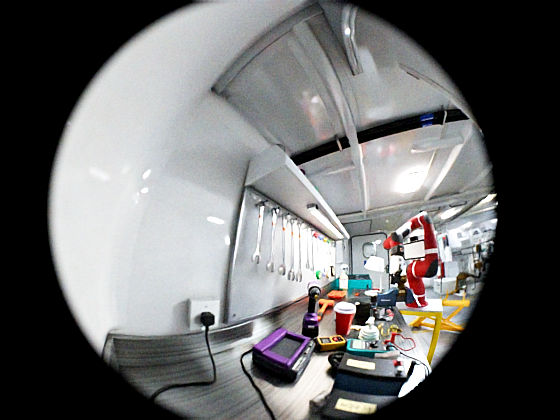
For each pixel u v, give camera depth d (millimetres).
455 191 668
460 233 1765
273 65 338
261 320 410
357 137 579
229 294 338
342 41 177
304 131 658
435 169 583
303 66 328
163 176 264
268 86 432
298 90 438
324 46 230
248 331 352
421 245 625
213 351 238
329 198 1389
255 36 192
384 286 2014
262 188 521
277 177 441
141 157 185
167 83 100
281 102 506
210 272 329
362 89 356
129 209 186
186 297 256
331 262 1267
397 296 504
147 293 186
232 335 303
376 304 573
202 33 58
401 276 525
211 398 85
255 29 142
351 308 396
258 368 208
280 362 202
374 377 83
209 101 392
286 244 655
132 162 150
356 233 2910
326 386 131
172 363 143
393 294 512
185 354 180
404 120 383
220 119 435
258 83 419
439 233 2091
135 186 196
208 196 368
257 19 94
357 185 1065
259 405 89
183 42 52
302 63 316
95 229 81
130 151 123
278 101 502
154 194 243
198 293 284
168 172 276
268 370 203
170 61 65
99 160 58
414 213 1373
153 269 213
